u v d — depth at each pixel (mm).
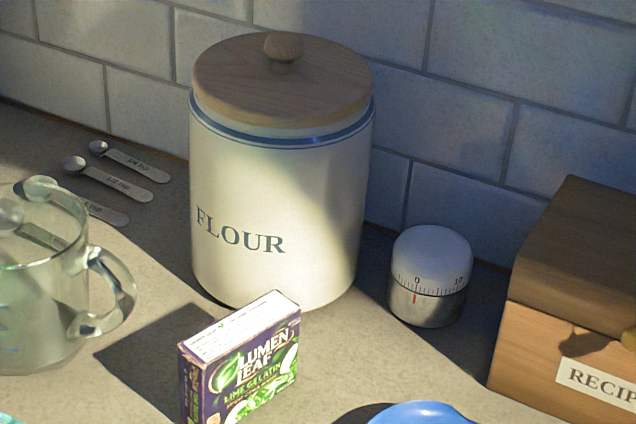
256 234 707
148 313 757
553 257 639
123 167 917
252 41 738
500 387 704
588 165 739
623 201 696
